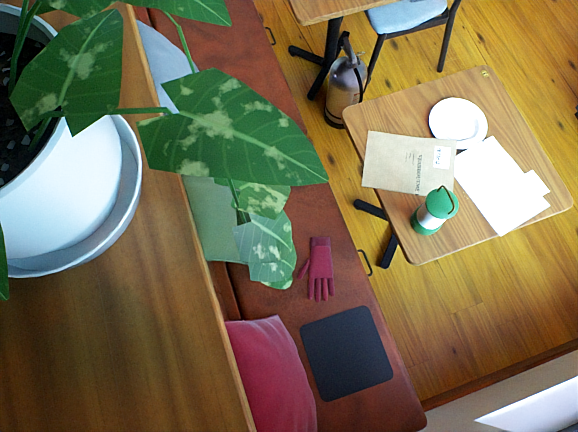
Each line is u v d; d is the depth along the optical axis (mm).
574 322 1986
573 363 1589
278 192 353
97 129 272
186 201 367
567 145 2292
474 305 2011
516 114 1492
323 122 2333
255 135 220
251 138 219
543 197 1389
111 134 299
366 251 2096
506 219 1363
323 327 1488
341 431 1383
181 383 311
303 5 1649
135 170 363
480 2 2617
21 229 253
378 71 2445
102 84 216
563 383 1384
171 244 345
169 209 355
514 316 1995
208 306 329
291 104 1788
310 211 1632
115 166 305
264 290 1533
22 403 306
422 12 2003
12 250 273
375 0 1659
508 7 2605
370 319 1498
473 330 1974
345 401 1413
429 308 2006
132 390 309
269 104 228
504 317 1993
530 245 2108
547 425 1343
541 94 2398
